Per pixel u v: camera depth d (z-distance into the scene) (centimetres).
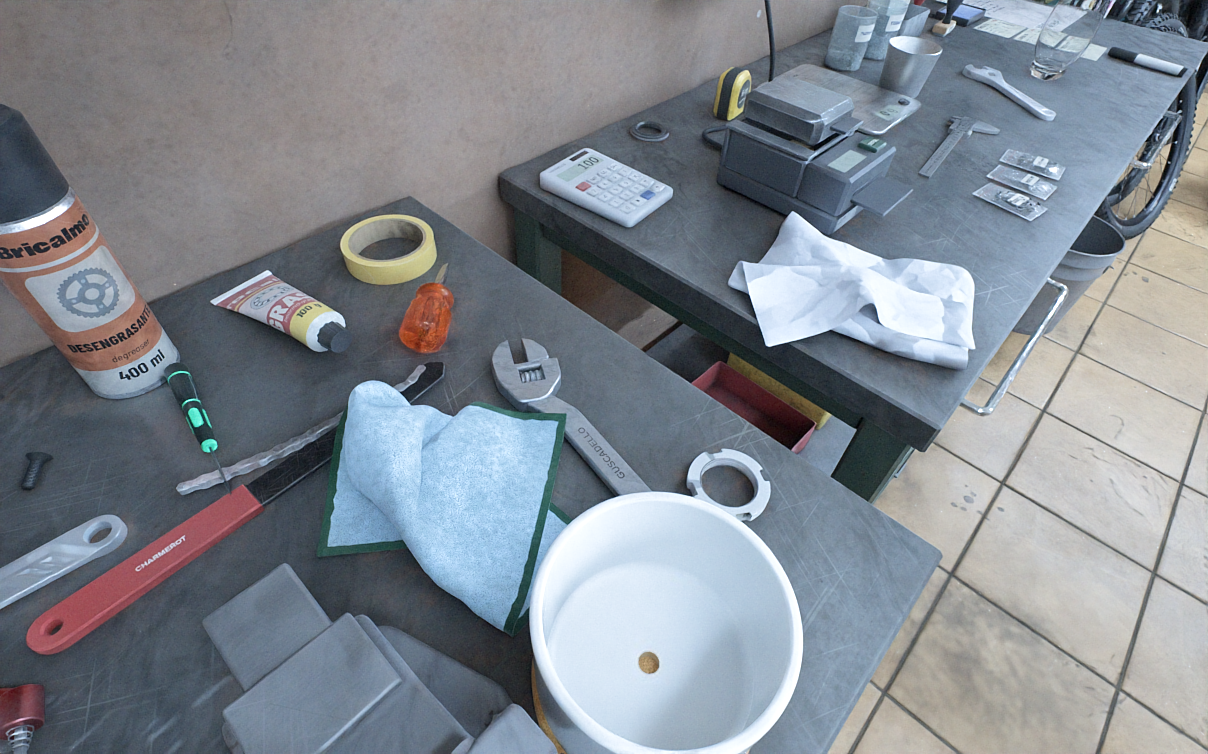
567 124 86.2
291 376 51.1
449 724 24.3
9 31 41.7
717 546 34.4
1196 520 150.0
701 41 98.7
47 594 37.9
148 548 39.3
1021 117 100.6
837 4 125.7
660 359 140.0
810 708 35.5
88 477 43.7
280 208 62.1
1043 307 186.5
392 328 55.7
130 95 48.3
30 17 42.0
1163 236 239.3
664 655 35.1
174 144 52.3
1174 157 238.1
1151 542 145.2
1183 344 195.3
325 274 60.5
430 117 69.3
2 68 42.3
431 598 38.9
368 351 53.5
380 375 51.7
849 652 37.8
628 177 77.8
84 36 44.5
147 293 57.0
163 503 42.5
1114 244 180.2
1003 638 127.8
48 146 46.3
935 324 59.8
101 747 32.5
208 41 50.2
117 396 48.3
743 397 131.3
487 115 75.1
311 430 46.4
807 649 37.8
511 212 87.3
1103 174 88.2
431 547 38.4
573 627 35.9
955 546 142.0
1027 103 102.5
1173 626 131.3
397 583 39.4
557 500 44.2
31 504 42.0
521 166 81.9
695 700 33.5
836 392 59.9
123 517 41.7
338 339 51.1
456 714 33.0
